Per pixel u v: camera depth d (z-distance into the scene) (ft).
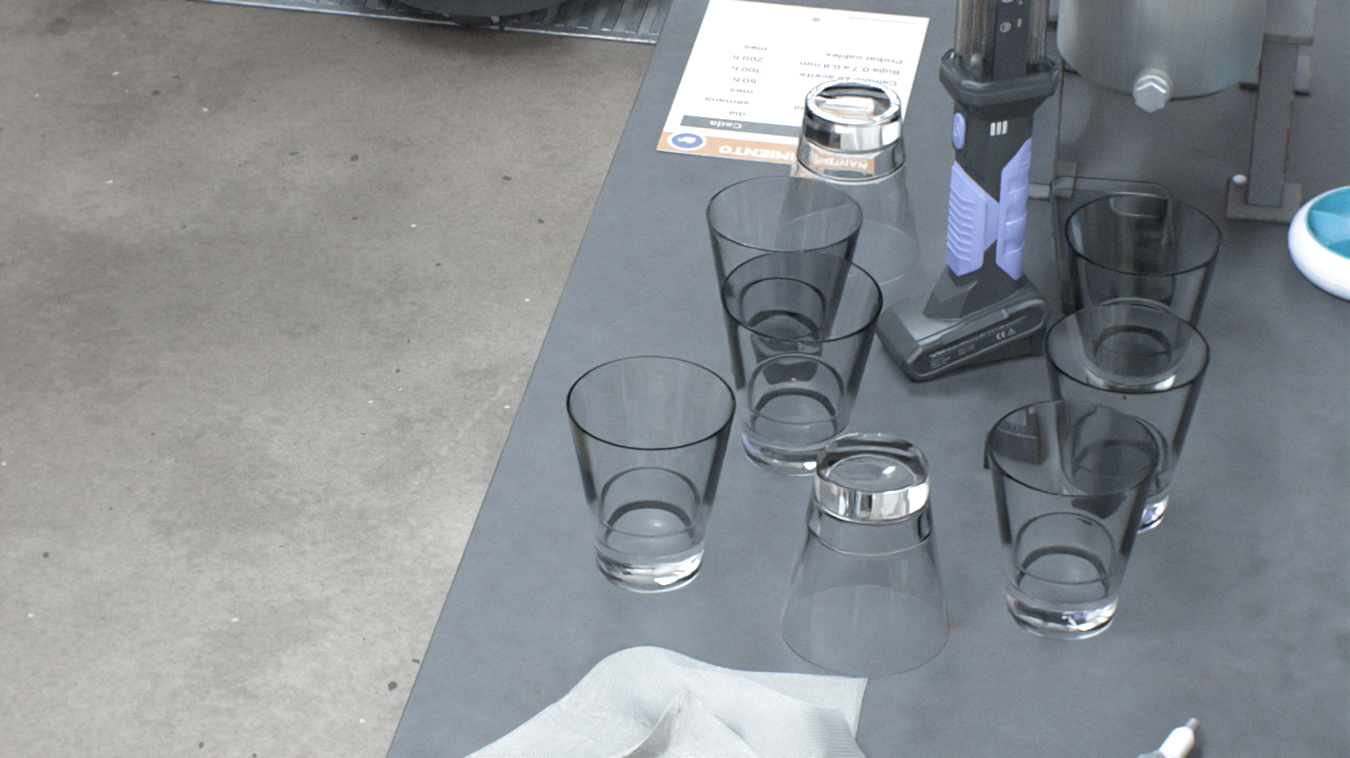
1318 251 7.558
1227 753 6.365
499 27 12.843
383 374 11.076
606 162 12.117
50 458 10.694
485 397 10.984
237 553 10.330
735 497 6.964
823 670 6.538
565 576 6.753
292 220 11.792
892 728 6.408
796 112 8.156
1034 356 7.370
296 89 12.485
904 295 7.552
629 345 7.385
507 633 6.612
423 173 12.043
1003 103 7.034
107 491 10.564
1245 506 6.964
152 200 11.880
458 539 10.399
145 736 9.668
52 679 9.857
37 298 11.394
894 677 6.524
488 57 12.686
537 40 12.790
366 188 11.960
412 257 11.620
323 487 10.596
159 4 12.965
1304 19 7.654
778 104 8.184
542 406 7.204
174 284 11.471
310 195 11.919
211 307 11.366
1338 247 7.595
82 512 10.479
